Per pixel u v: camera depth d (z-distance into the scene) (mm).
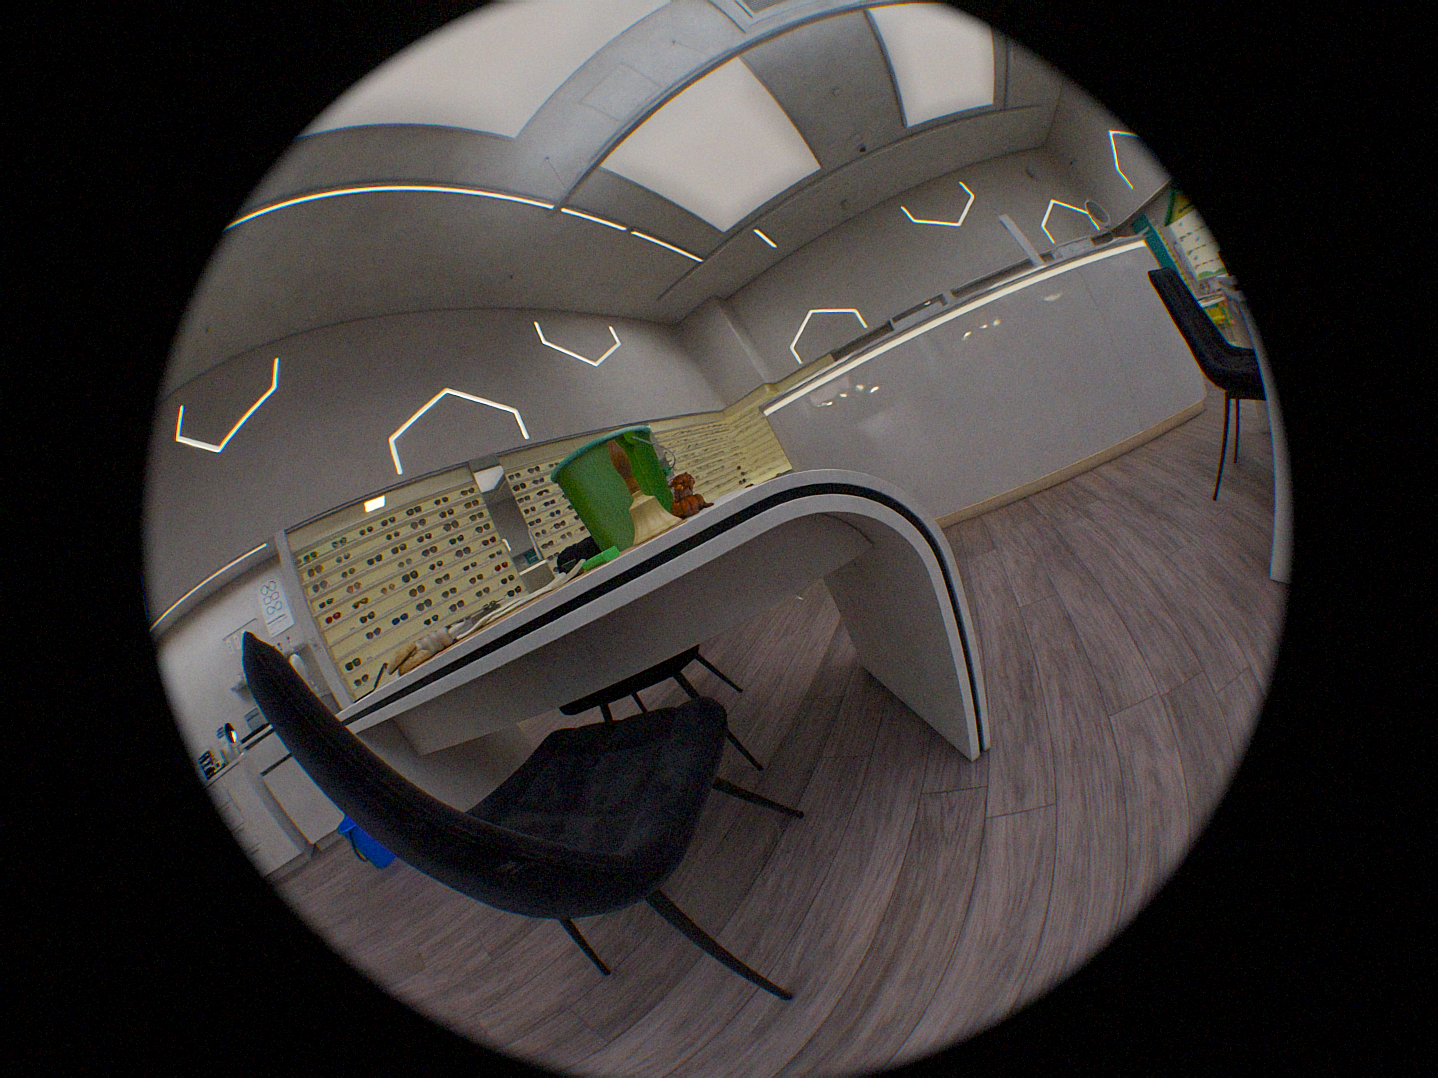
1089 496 1033
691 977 264
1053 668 579
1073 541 909
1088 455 1145
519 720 577
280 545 1112
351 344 1735
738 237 3915
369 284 1545
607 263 3477
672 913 266
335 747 93
